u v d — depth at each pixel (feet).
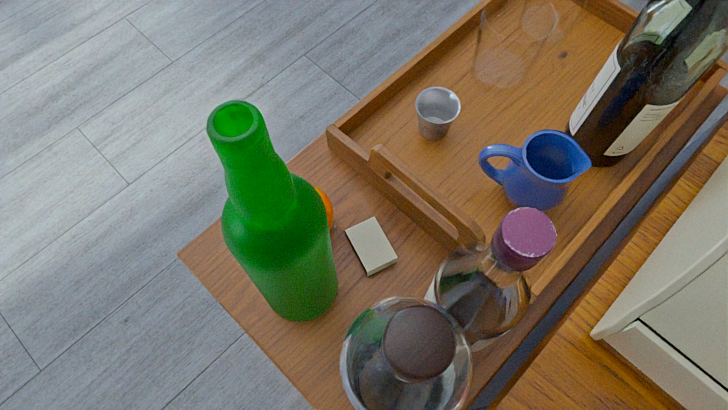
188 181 4.984
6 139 5.186
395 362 0.745
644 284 1.285
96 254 4.646
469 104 1.917
